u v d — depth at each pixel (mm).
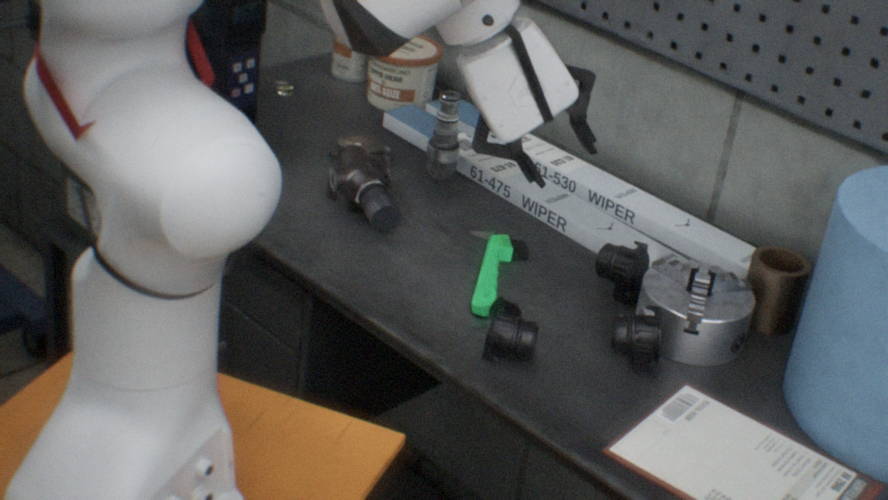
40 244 2922
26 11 2678
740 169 1584
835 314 1208
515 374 1274
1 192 2986
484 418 2038
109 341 949
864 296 1171
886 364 1170
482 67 1279
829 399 1228
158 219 840
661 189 1675
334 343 1502
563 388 1266
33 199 2886
